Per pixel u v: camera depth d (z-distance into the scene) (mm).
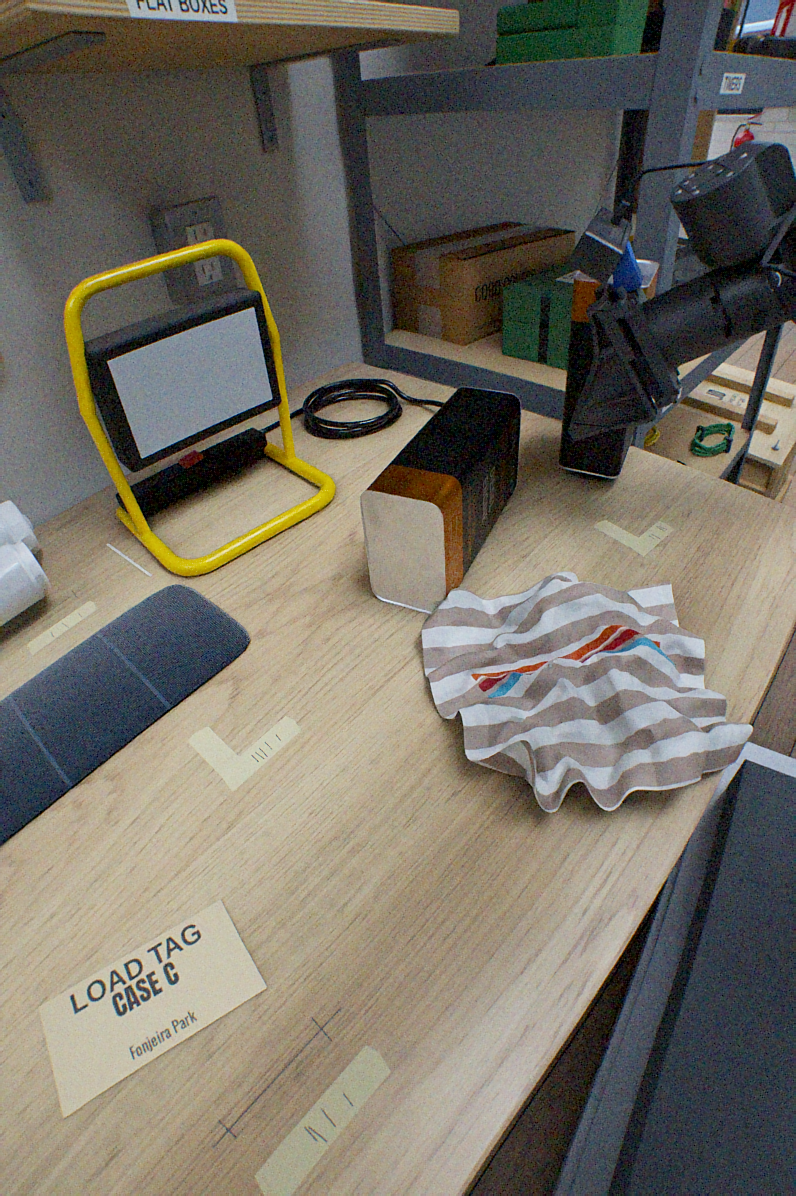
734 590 486
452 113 814
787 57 626
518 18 561
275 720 422
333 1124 247
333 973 299
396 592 489
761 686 413
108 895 333
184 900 331
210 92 556
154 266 440
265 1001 290
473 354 827
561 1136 850
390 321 940
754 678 419
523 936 308
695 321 388
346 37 435
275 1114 251
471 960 301
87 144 499
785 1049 718
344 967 302
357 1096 256
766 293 356
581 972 291
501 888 328
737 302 368
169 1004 287
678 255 896
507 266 830
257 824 365
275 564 545
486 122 874
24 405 574
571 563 521
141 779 391
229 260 629
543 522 565
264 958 306
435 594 471
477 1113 248
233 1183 232
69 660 462
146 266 437
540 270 890
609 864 333
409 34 446
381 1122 247
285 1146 241
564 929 308
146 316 634
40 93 456
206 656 459
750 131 3759
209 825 365
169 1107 253
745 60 498
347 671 450
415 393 785
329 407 771
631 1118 744
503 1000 285
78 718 416
